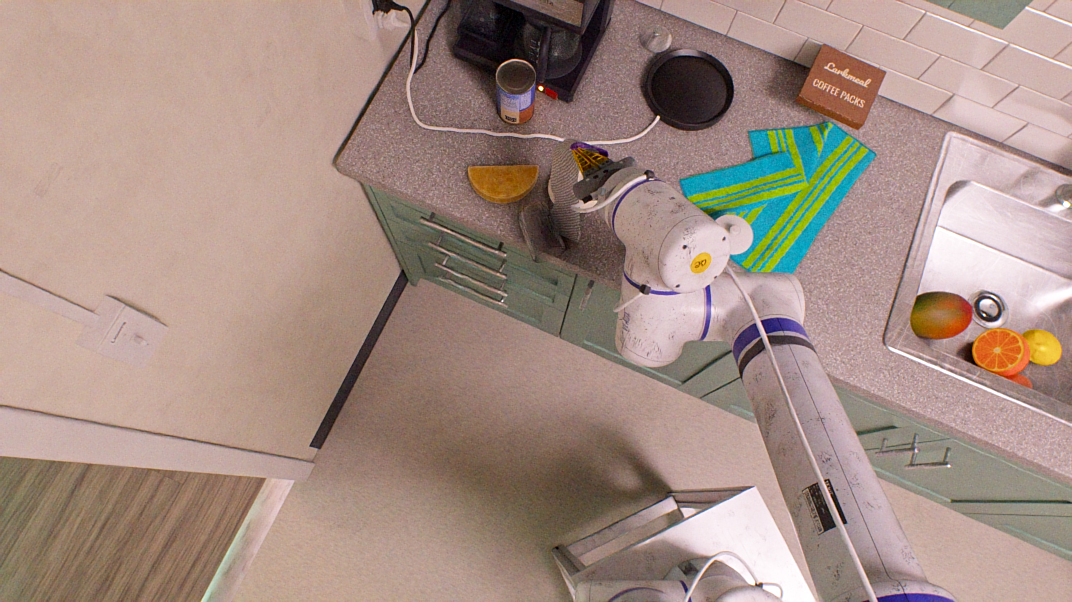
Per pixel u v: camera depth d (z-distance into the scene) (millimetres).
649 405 2135
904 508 2069
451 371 2149
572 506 2046
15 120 670
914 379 1249
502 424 2107
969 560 2031
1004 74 1237
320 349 1740
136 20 761
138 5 755
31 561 1964
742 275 945
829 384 798
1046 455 1216
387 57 1409
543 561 2001
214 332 1204
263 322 1371
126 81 783
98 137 778
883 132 1389
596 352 1999
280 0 993
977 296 1476
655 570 1320
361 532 2010
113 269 892
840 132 1384
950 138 1386
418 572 1984
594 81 1405
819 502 675
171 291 1033
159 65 821
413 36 1205
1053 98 1241
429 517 2026
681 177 1349
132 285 942
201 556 1980
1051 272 1494
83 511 2005
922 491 1877
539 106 1385
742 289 864
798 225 1317
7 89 649
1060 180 1367
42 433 869
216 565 1974
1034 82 1225
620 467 2081
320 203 1394
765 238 1315
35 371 834
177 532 1996
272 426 1645
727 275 944
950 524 2059
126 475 2037
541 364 2163
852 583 607
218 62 920
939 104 1365
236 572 1967
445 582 1978
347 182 1477
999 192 1359
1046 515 1608
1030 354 1408
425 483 2053
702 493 1645
